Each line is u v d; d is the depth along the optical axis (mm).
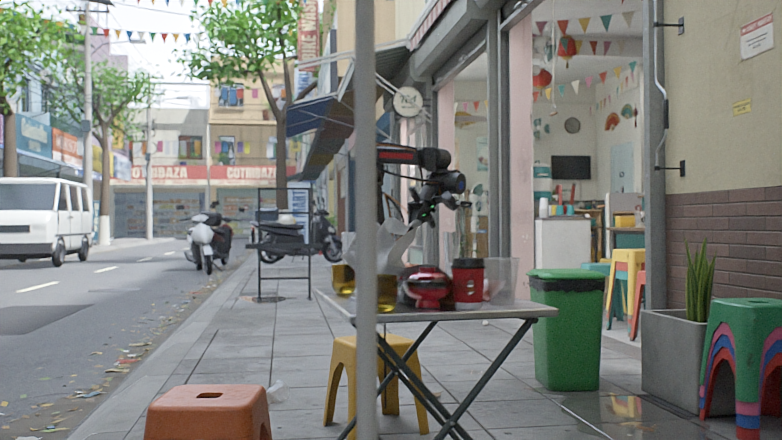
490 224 6463
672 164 3595
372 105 1164
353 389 2497
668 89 3629
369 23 1162
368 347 1156
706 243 3314
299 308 6448
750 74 2993
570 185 12584
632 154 11343
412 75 9270
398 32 12035
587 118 12642
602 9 8215
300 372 3668
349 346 2559
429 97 9301
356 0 1166
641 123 11083
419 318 1678
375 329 1165
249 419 1706
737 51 3077
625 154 11595
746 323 2516
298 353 4212
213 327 5298
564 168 12464
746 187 3022
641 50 9532
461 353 4183
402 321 1670
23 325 6300
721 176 3194
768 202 2886
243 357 4094
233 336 4865
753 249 2979
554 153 12545
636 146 11226
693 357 2818
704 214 3324
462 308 1750
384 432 2607
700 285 2993
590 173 12535
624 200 9540
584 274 3210
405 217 11836
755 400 2475
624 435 2554
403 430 2633
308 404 3022
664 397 3033
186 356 4131
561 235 6048
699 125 3360
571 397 3118
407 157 2137
